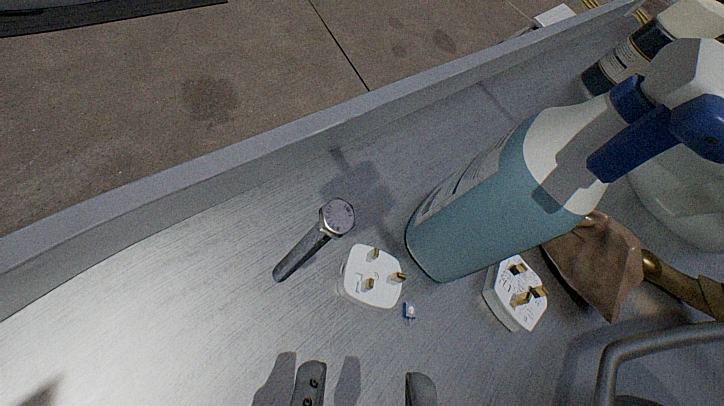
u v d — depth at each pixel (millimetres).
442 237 314
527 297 327
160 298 268
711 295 426
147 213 249
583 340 371
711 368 417
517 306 341
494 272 361
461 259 308
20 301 242
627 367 377
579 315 384
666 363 397
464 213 291
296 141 307
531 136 269
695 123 164
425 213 342
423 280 344
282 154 310
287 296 295
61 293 258
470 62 465
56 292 257
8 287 220
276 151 296
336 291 311
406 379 183
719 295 425
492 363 325
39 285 240
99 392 244
